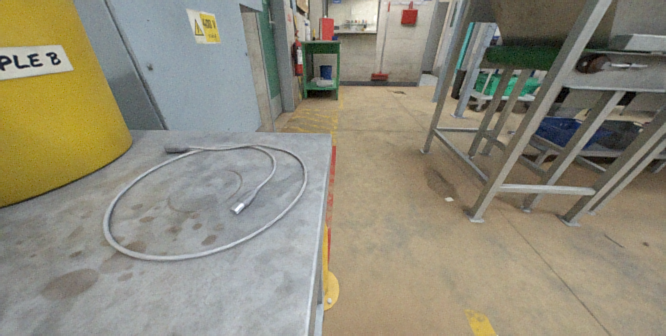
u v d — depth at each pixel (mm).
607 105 778
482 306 723
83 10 367
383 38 3843
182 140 312
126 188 204
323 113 2677
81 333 103
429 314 702
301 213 179
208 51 652
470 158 1639
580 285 781
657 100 1362
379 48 3943
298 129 2186
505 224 1053
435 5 3500
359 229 1026
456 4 4806
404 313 705
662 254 891
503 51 1103
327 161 257
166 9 484
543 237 980
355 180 1387
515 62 1026
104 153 242
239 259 141
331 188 1311
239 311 113
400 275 823
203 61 631
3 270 130
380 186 1330
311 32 3861
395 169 1507
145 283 126
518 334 650
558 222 1063
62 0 194
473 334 652
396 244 950
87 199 194
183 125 561
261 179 223
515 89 1406
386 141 1929
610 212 1123
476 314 701
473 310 712
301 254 145
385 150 1769
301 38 3042
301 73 2600
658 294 744
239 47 850
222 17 718
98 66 244
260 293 122
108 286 124
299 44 2418
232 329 106
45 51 178
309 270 134
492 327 668
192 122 596
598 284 782
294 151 280
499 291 767
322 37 3161
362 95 3584
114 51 407
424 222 1066
